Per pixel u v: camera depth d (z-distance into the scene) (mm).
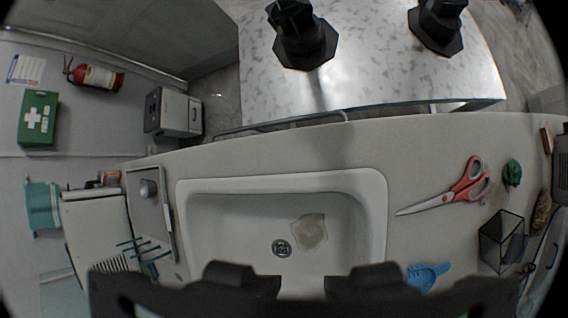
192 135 1437
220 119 1459
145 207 491
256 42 532
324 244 408
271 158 325
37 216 330
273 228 462
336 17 424
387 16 359
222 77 1456
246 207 491
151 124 1057
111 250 449
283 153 316
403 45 353
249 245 492
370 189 251
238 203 500
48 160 468
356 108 440
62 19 283
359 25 399
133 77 1059
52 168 494
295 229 438
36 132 344
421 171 224
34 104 306
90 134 762
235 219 507
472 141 178
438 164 210
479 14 453
